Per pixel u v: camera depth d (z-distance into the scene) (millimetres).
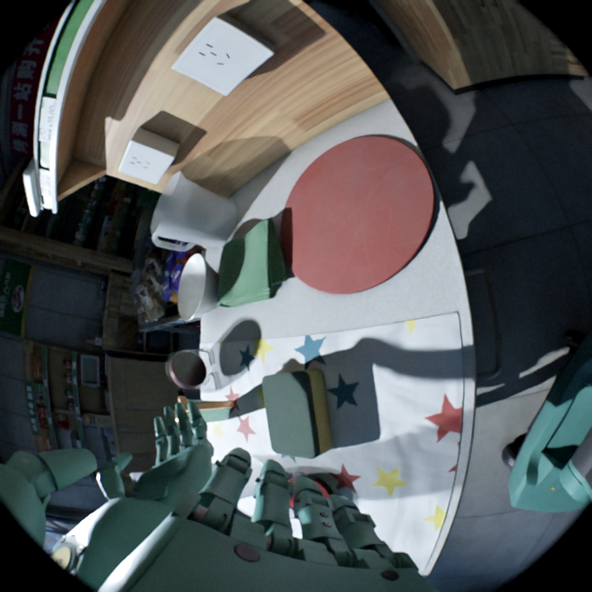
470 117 778
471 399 143
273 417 238
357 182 256
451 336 168
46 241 1298
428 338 182
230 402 331
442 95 887
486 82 630
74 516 692
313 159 321
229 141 326
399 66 1107
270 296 319
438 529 107
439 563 365
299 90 241
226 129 300
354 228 249
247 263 340
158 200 1187
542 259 552
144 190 1043
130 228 2490
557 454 200
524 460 283
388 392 195
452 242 180
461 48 465
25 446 722
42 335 1405
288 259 308
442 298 180
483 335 705
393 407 188
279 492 71
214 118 275
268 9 115
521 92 496
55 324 1568
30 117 558
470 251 791
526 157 579
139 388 1811
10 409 754
